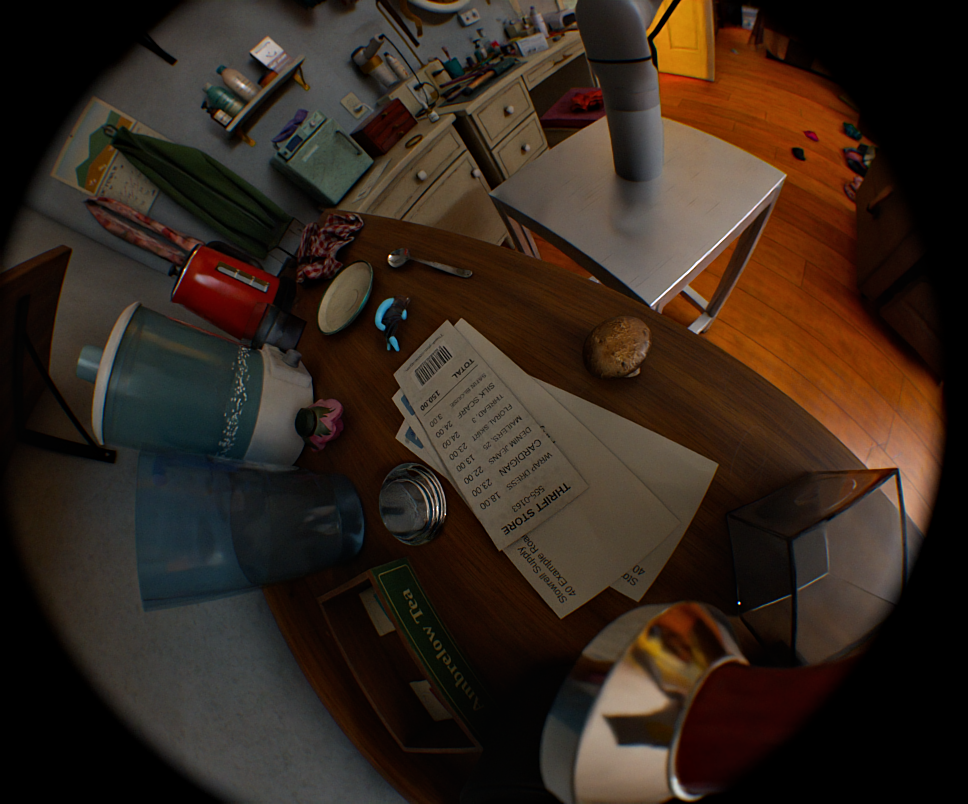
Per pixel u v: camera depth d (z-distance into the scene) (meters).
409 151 0.676
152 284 0.530
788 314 0.625
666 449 0.149
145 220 0.460
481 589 0.180
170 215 0.545
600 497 0.161
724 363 0.141
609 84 0.219
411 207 0.822
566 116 0.814
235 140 0.557
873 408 0.345
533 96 1.111
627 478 0.156
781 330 0.637
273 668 0.162
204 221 0.605
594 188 0.399
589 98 0.730
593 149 0.423
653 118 0.240
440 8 0.498
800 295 0.596
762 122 0.675
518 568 0.172
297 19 0.345
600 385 0.182
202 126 0.439
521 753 0.059
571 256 0.436
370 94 0.743
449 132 0.706
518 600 0.165
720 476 0.127
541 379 0.205
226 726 0.074
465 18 0.615
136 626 0.088
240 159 0.616
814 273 0.556
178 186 0.462
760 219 0.317
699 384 0.148
